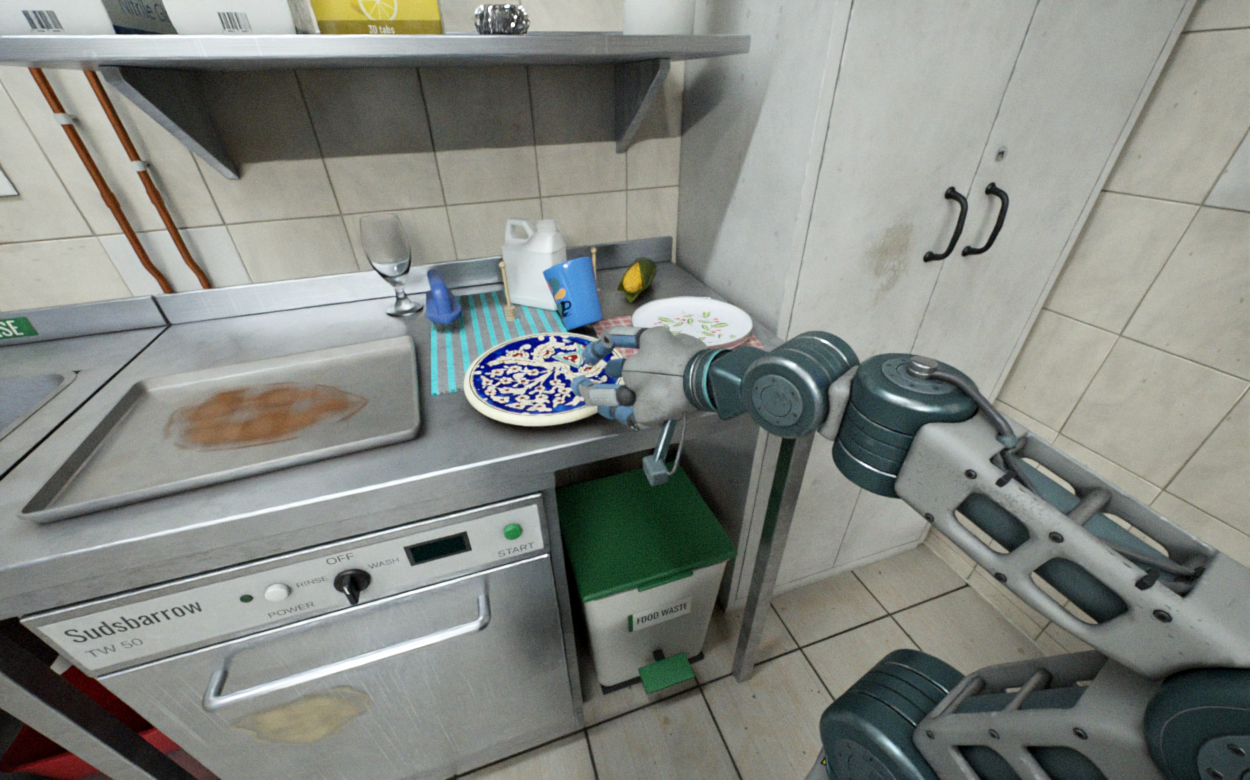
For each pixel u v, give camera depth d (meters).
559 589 0.788
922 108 0.718
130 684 0.586
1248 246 0.797
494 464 0.574
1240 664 0.199
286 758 0.761
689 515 1.081
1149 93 0.840
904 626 1.319
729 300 0.998
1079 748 0.258
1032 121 0.793
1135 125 0.899
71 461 0.566
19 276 0.840
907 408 0.288
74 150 0.779
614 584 0.936
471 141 0.946
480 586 0.692
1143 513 0.253
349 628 0.653
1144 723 0.226
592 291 0.818
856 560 1.429
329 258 0.976
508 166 0.990
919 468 0.294
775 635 1.306
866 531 1.354
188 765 0.914
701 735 1.110
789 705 1.159
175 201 0.853
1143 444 0.977
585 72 0.945
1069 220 0.946
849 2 0.609
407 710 0.796
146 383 0.718
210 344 0.857
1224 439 0.867
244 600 0.570
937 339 1.010
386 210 0.964
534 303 0.942
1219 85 0.794
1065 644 1.198
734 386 0.389
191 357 0.816
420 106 0.891
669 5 0.687
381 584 0.629
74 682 0.962
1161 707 0.216
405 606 0.665
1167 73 0.847
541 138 0.981
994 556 0.274
